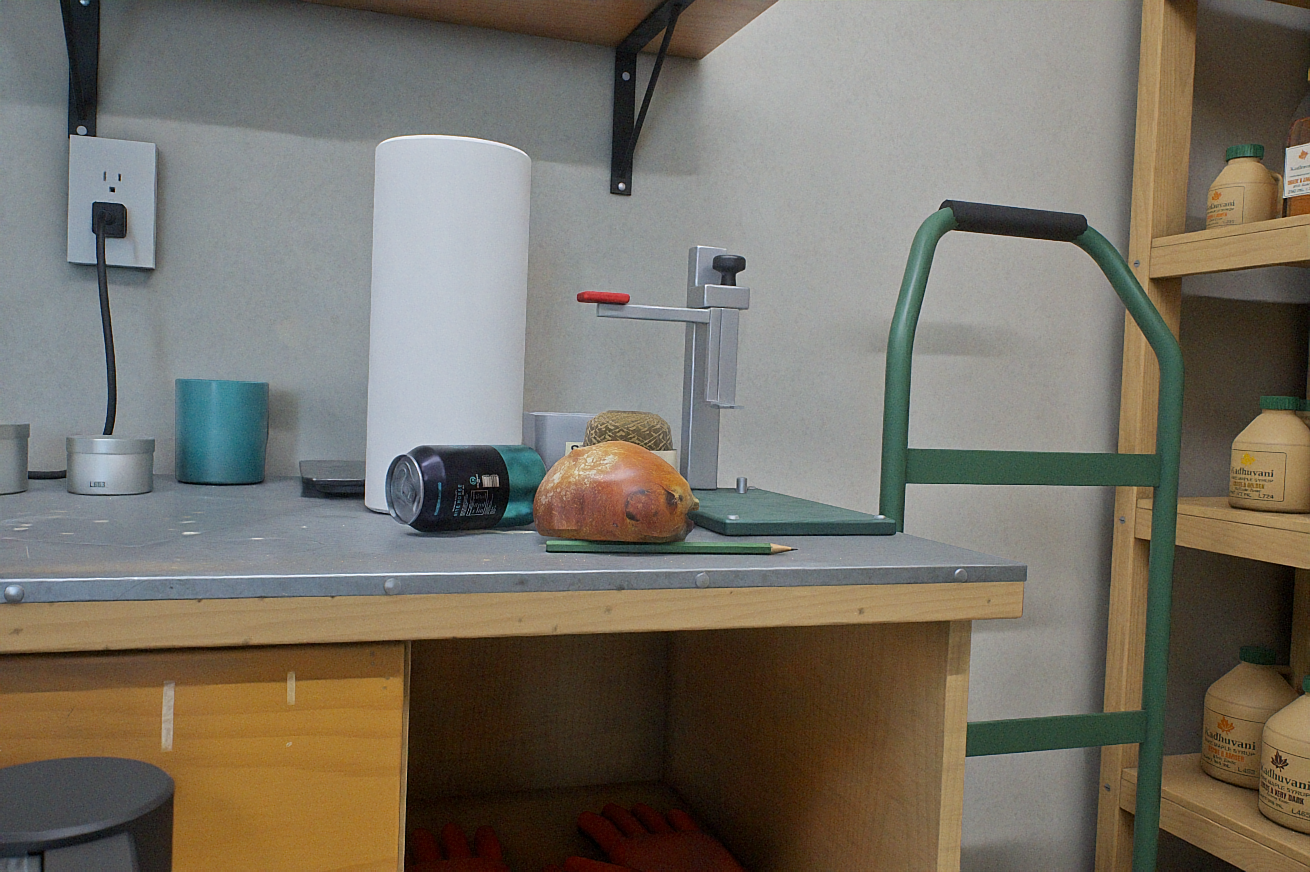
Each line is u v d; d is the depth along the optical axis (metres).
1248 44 1.497
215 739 0.563
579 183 1.203
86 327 1.052
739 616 0.631
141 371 1.070
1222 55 1.483
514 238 0.826
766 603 0.637
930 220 1.125
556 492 0.669
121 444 0.871
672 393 1.249
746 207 1.268
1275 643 1.565
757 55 1.264
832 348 1.313
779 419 1.295
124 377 1.065
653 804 1.169
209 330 1.088
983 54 1.361
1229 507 1.307
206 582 0.537
